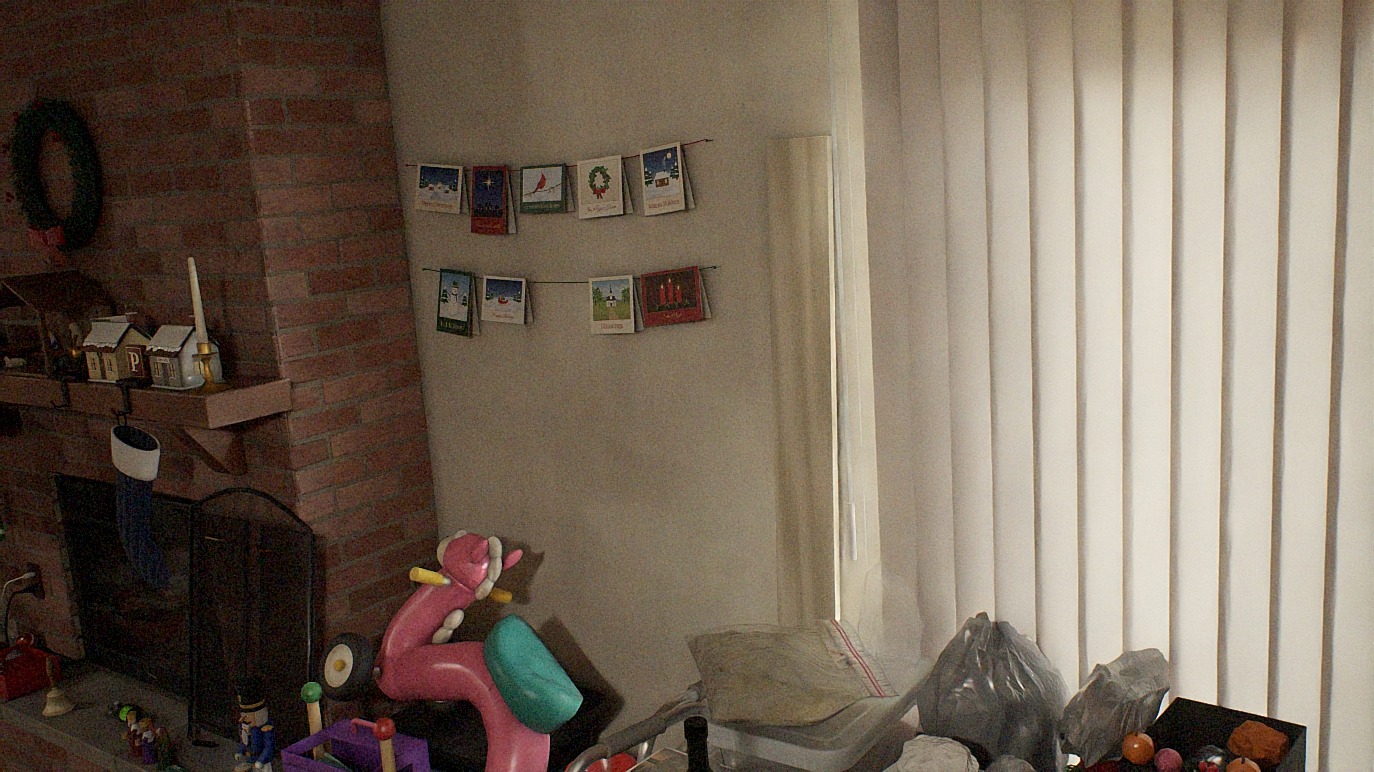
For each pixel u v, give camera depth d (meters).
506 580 3.099
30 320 3.489
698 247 2.533
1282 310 1.785
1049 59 1.925
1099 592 2.047
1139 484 1.968
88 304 3.095
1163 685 1.805
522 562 3.049
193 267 2.614
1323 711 1.861
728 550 2.642
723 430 2.587
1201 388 1.885
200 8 2.714
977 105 2.013
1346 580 1.811
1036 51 1.929
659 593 2.789
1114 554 2.021
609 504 2.829
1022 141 1.979
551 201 2.704
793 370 2.396
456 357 3.048
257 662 2.950
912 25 2.048
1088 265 1.947
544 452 2.925
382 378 3.039
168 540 3.283
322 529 2.916
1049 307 2.002
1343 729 1.855
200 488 3.106
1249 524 1.881
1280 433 1.820
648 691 2.871
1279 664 1.888
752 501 2.577
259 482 2.938
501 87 2.779
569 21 2.622
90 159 3.067
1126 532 1.990
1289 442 1.819
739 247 2.471
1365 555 1.791
